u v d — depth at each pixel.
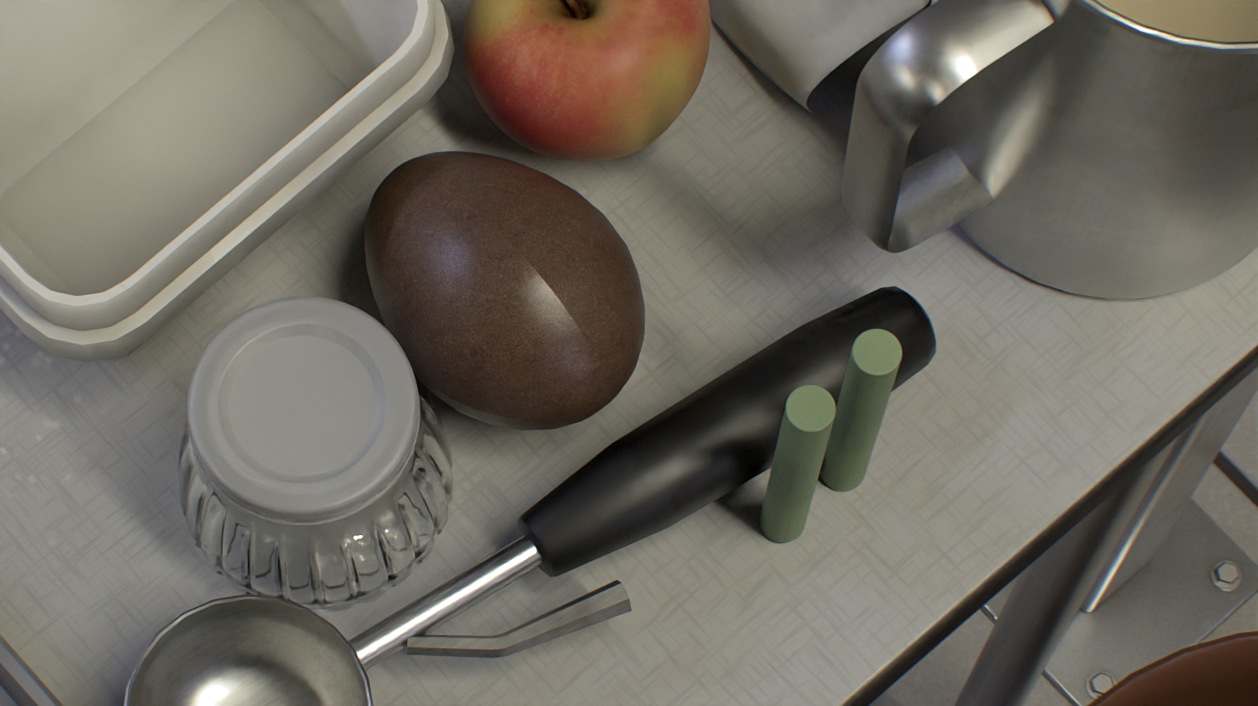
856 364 0.752
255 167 0.861
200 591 0.828
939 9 0.725
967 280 0.851
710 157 0.863
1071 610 1.241
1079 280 0.837
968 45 0.721
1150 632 1.567
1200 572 1.576
